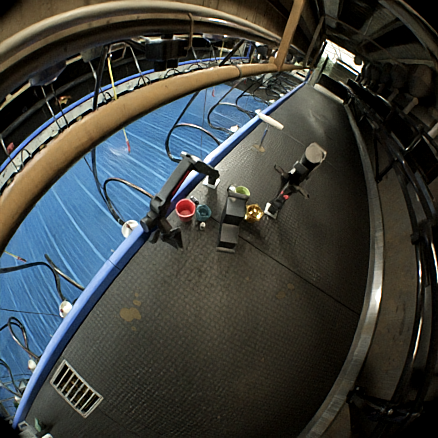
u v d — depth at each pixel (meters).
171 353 0.595
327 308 0.773
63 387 0.307
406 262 0.603
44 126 1.269
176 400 0.460
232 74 0.437
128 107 0.241
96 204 1.803
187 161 0.647
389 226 0.951
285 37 0.526
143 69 2.381
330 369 0.563
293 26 0.439
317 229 1.037
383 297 0.683
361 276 0.898
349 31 1.236
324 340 0.670
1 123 0.942
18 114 1.248
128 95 0.240
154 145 2.412
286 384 0.536
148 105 0.274
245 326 0.703
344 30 1.373
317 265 0.906
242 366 0.595
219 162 1.192
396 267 0.690
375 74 1.376
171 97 0.312
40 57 0.063
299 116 1.956
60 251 1.432
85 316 0.587
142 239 0.828
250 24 0.320
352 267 0.927
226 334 0.676
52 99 1.763
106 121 0.219
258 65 0.560
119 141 2.396
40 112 1.509
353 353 0.584
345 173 1.472
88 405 0.316
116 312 0.643
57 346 0.425
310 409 0.413
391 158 0.700
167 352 0.595
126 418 0.329
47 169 0.161
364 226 1.144
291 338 0.681
